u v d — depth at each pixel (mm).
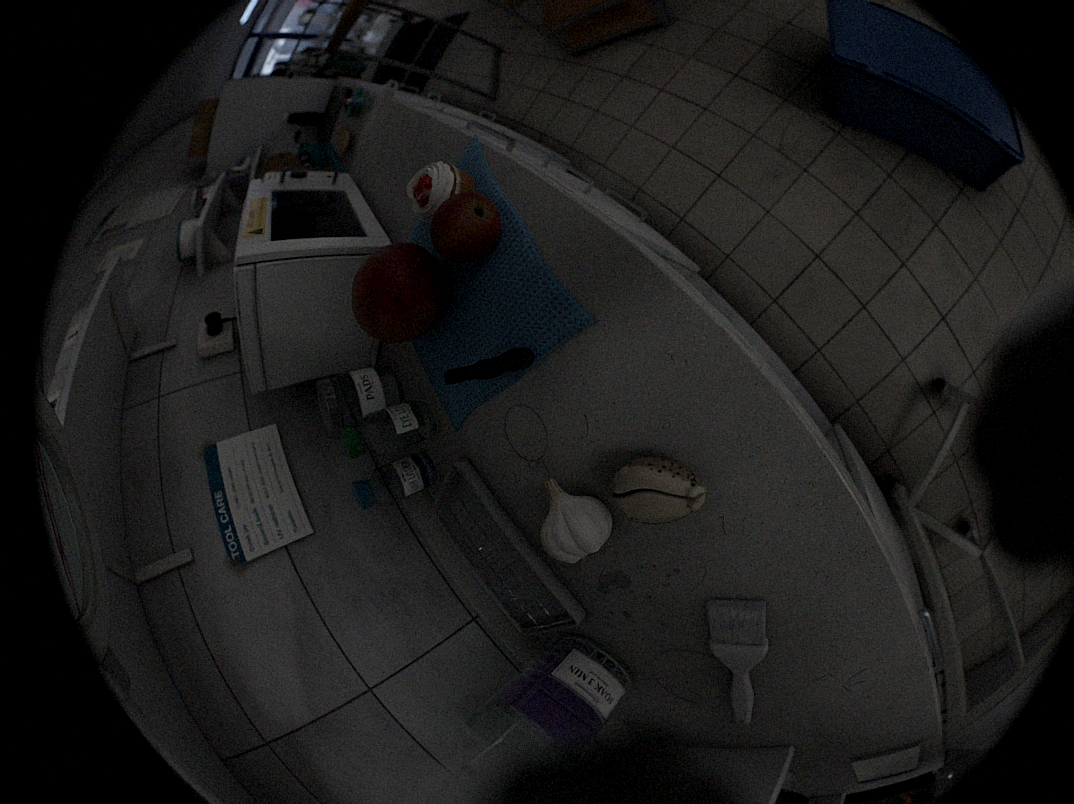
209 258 404
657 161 881
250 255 199
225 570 232
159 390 248
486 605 427
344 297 346
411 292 260
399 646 332
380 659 304
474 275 293
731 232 833
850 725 145
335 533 378
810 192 638
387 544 419
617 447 248
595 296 224
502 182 244
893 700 115
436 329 357
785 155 634
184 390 292
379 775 177
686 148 807
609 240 205
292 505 351
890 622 130
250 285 223
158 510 182
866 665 142
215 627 174
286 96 507
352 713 227
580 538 224
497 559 383
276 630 238
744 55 519
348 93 495
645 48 689
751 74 551
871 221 551
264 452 360
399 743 230
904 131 307
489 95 1116
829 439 674
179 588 158
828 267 688
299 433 425
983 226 269
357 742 200
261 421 387
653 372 214
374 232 339
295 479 382
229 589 222
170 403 261
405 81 1566
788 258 755
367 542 402
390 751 215
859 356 700
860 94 302
